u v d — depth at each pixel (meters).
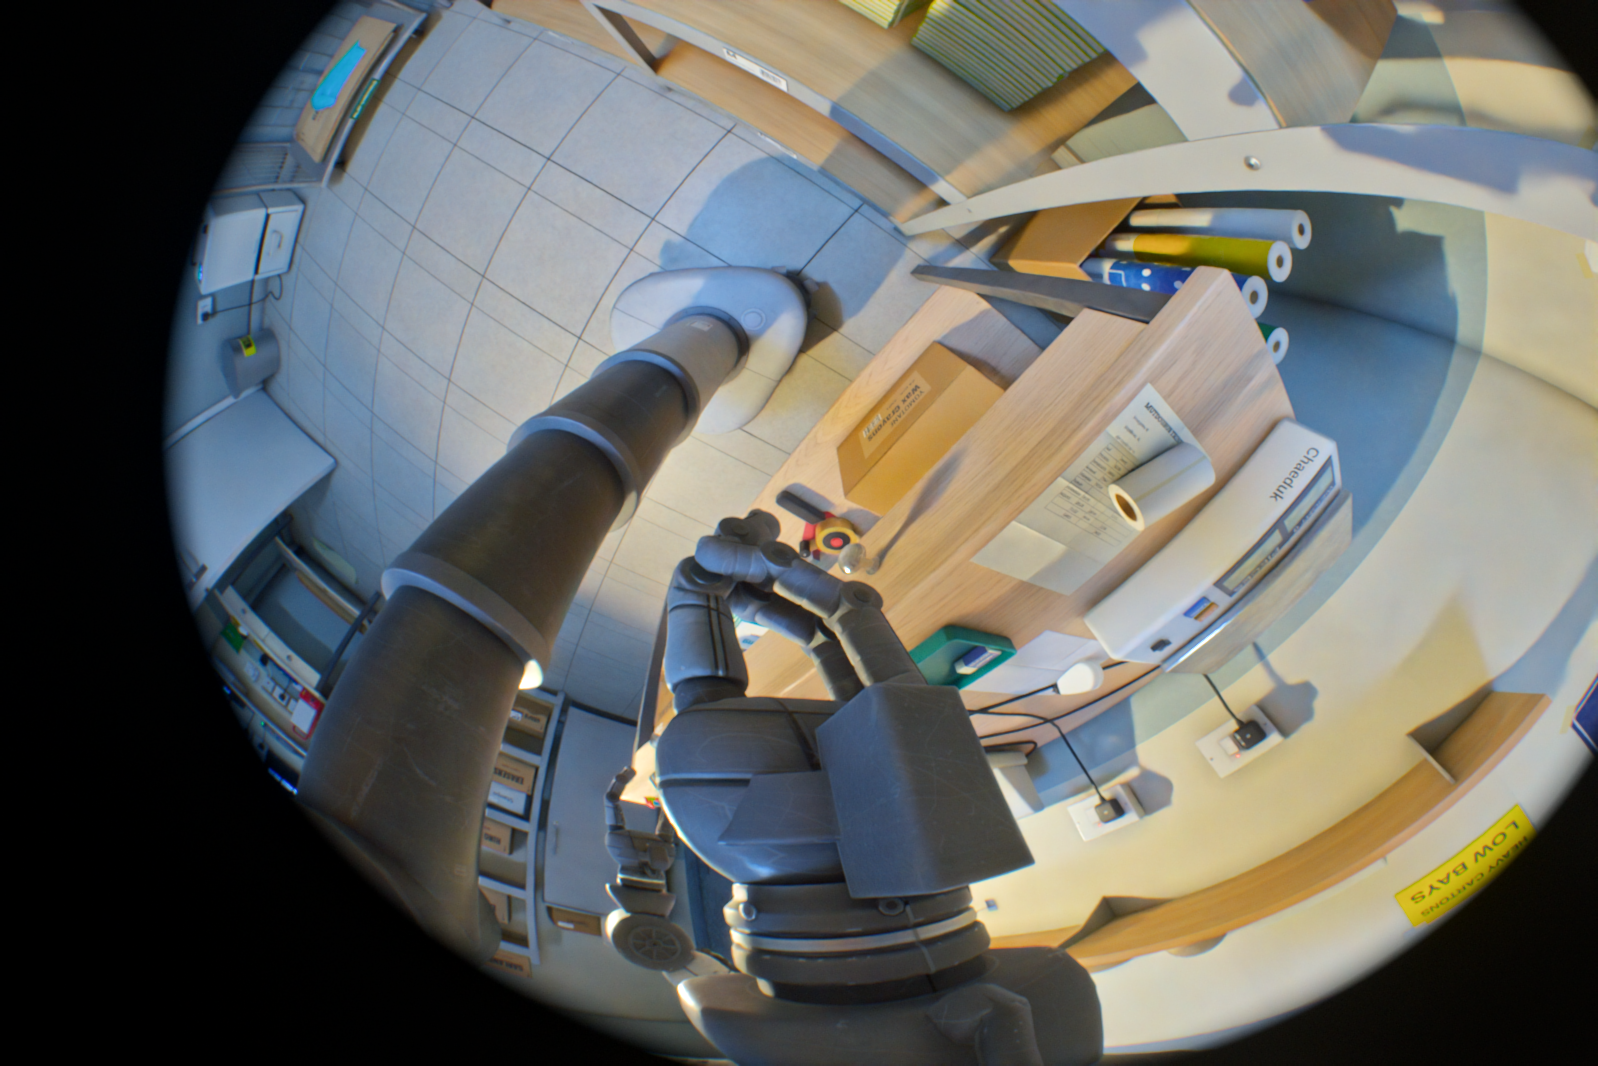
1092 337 0.331
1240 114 0.117
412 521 0.866
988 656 0.331
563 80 0.507
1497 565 0.201
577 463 0.241
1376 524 0.415
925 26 0.306
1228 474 0.323
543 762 1.007
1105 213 0.718
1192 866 0.257
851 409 0.955
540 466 0.211
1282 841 0.201
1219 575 0.274
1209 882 0.213
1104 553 0.321
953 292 0.883
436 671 0.073
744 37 0.303
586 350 0.890
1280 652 0.436
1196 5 0.073
